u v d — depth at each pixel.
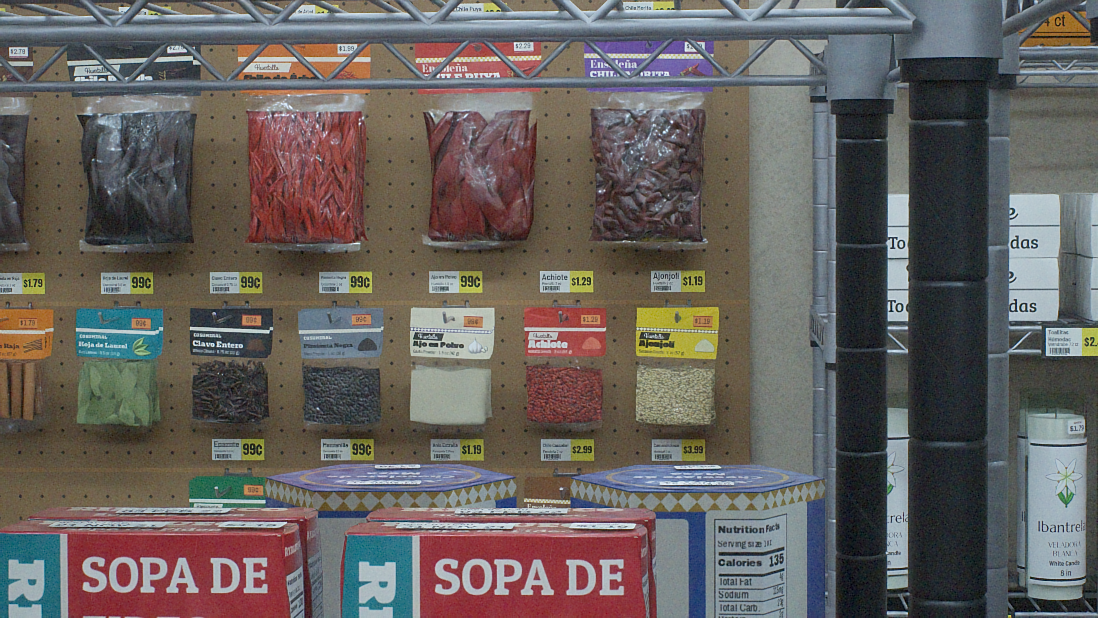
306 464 2.839
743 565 1.129
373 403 2.769
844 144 1.213
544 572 0.839
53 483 2.858
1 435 2.859
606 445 2.816
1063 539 2.448
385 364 2.827
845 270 1.215
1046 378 2.806
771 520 1.134
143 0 0.794
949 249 0.786
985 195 0.790
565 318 2.810
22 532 0.853
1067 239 2.589
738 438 2.807
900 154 2.803
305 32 0.790
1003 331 1.173
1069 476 2.446
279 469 2.841
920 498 0.795
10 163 2.798
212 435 2.844
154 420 2.826
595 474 1.196
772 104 2.809
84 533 0.851
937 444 0.790
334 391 2.767
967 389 0.789
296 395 2.835
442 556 0.842
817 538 1.172
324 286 2.826
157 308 2.840
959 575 0.791
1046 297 2.437
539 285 2.811
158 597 0.849
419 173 2.813
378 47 2.808
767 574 1.132
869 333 1.213
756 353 2.825
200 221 2.831
